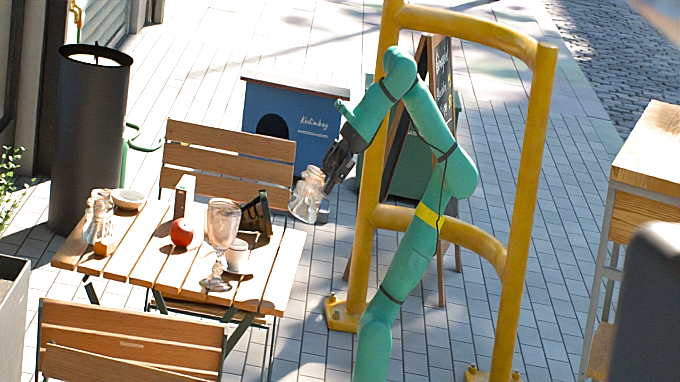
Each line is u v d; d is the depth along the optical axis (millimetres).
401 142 6786
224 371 5376
